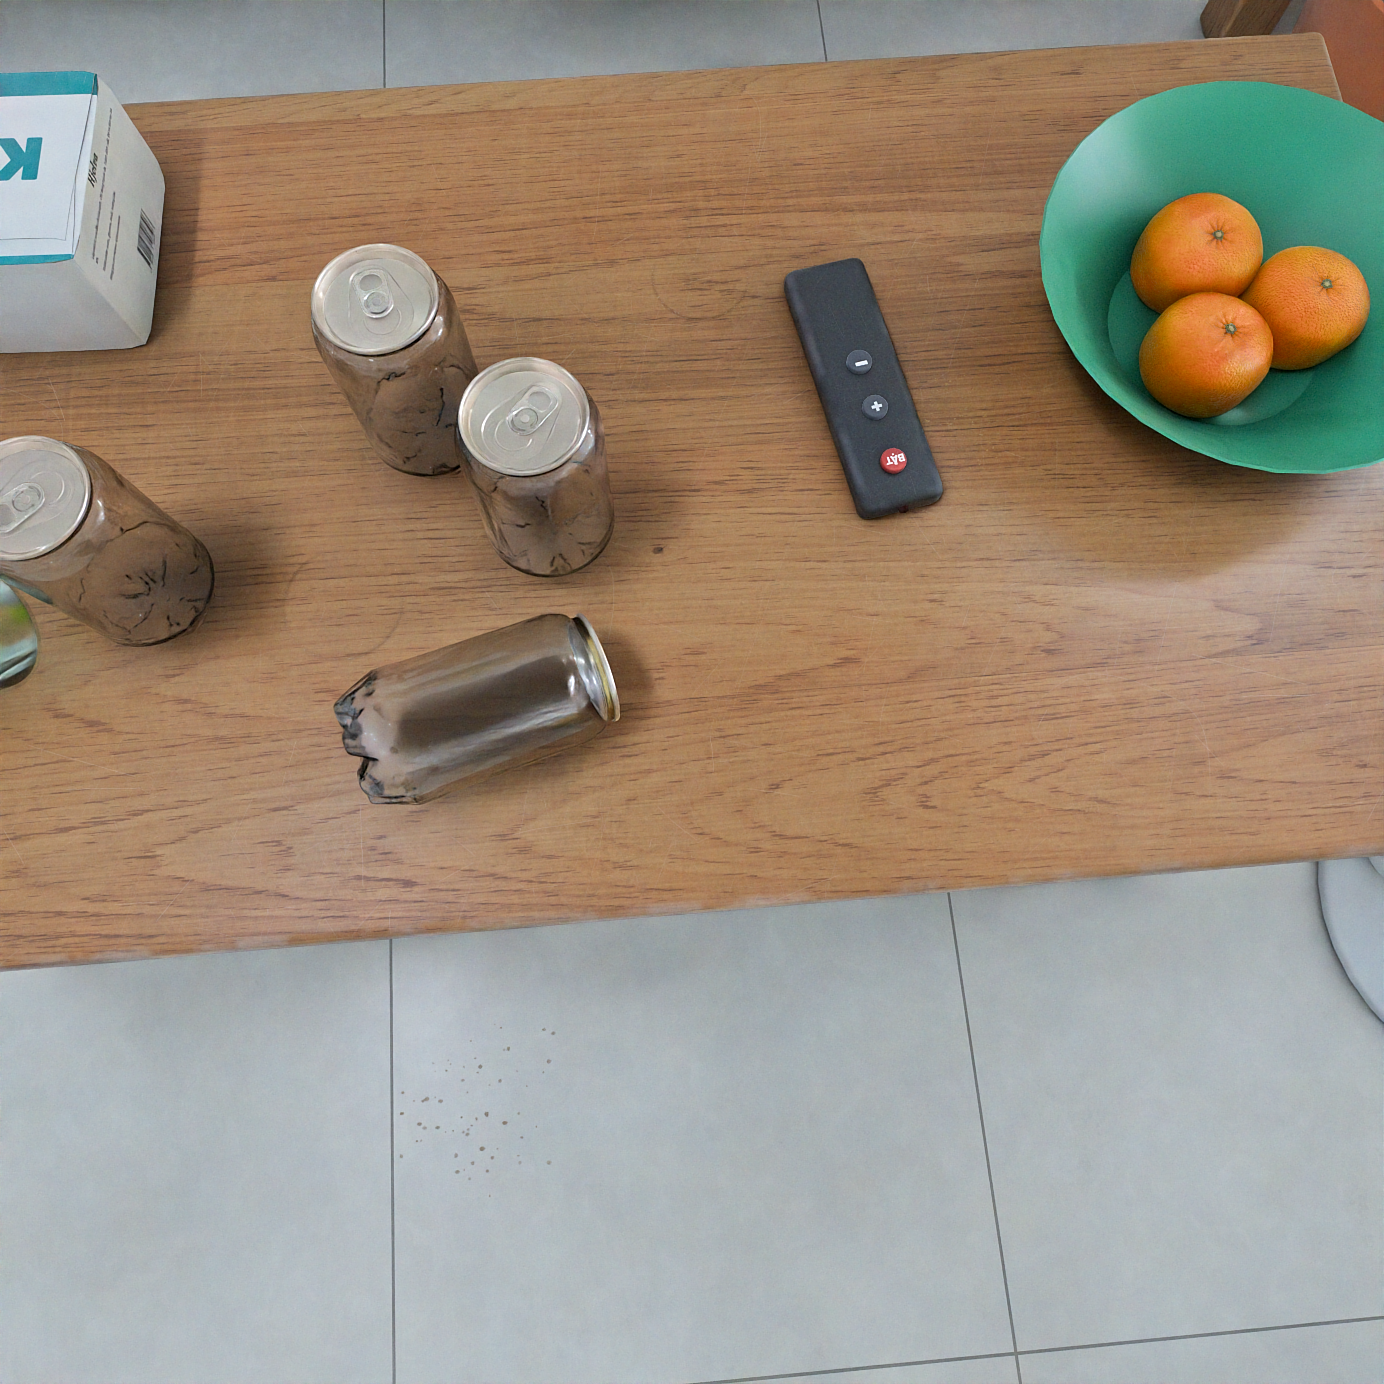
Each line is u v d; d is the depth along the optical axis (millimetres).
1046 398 554
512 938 895
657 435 546
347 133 596
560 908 482
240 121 597
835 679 512
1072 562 529
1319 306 513
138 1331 814
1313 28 948
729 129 598
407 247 576
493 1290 823
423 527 531
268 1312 818
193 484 537
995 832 492
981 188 589
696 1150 852
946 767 501
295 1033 873
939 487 523
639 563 527
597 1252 831
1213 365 506
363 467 540
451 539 530
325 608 519
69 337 544
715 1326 818
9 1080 862
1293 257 522
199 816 492
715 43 1152
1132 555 530
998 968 892
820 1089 865
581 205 584
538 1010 880
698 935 897
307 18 1156
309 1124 855
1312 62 615
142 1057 867
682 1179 846
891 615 521
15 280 499
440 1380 807
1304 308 514
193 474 538
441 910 481
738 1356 813
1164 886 911
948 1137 856
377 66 1140
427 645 515
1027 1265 831
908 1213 841
